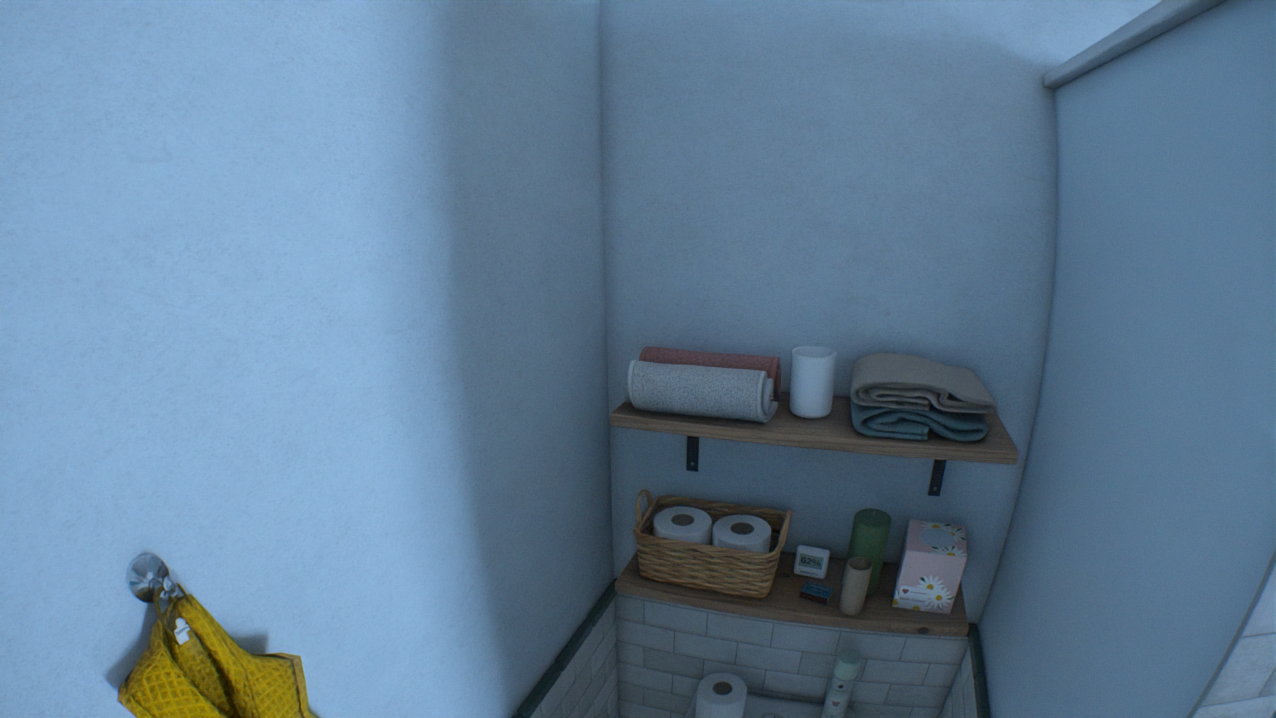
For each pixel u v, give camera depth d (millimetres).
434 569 699
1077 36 708
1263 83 227
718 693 1175
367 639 578
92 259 293
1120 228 558
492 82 738
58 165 254
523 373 886
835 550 1101
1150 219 473
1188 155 372
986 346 910
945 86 835
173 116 338
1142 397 490
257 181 429
